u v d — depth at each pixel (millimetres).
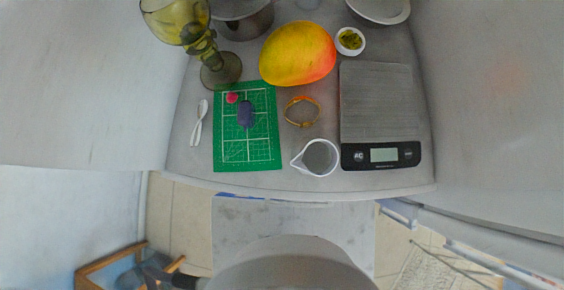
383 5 442
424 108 354
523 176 115
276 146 330
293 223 416
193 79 388
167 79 332
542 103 108
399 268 757
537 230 84
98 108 175
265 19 395
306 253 51
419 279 694
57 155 107
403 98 344
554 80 94
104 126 183
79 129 142
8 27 58
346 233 399
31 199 256
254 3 468
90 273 345
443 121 299
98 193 602
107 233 571
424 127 337
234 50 416
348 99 346
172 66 347
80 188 503
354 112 336
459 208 243
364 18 378
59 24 113
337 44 385
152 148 281
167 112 333
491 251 135
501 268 114
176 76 363
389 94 349
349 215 420
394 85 356
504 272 104
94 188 585
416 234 849
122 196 764
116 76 207
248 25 374
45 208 300
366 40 424
